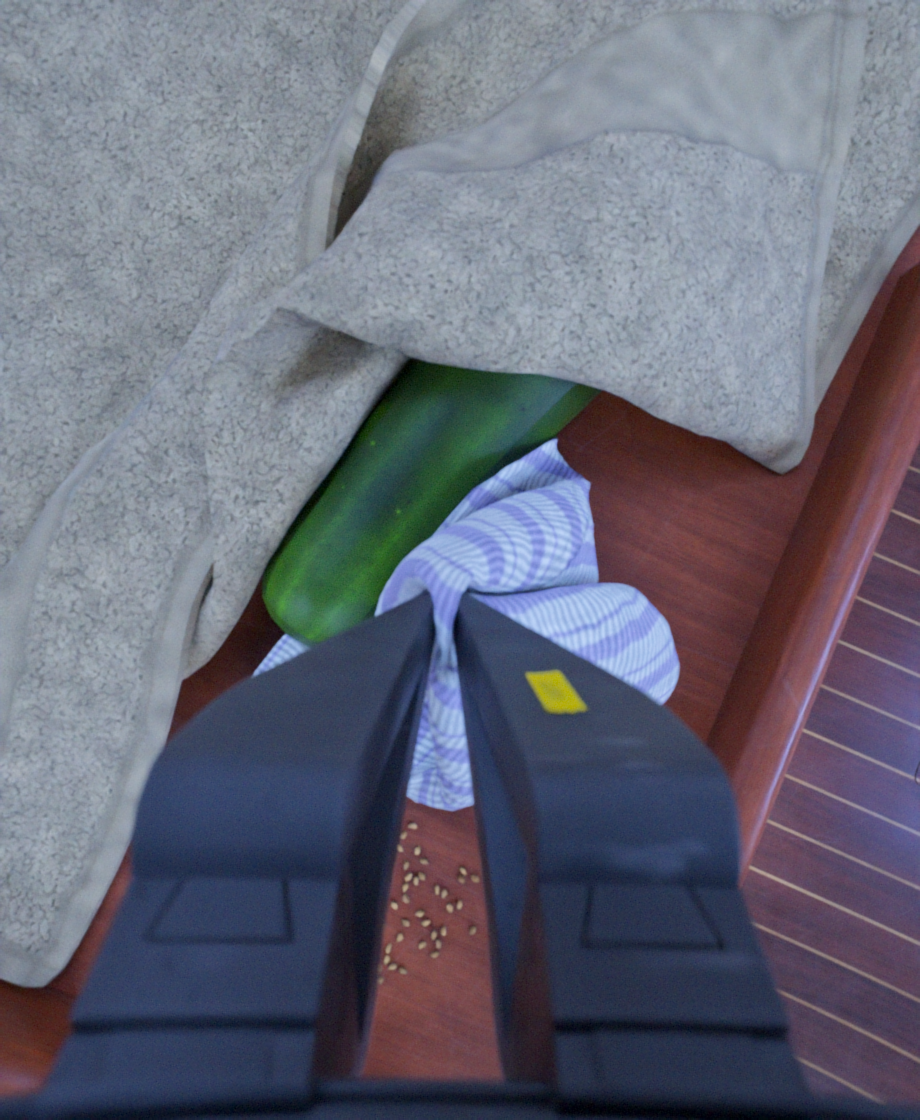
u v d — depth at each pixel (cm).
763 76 21.4
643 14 20.8
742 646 24.3
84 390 21.8
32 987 22.5
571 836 7.0
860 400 24.0
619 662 18.5
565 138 20.0
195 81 24.3
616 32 20.9
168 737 23.4
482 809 11.0
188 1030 6.0
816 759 98.6
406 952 23.3
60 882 22.6
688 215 19.0
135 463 20.5
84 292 22.9
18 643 19.9
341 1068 7.9
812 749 98.6
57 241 23.3
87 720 21.2
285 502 19.6
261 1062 5.8
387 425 20.3
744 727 22.0
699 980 6.3
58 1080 5.7
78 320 22.5
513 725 8.2
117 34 24.3
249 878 7.0
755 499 24.6
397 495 19.9
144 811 6.9
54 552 19.8
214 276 23.9
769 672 21.9
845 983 96.9
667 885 7.1
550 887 7.0
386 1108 5.9
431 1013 23.2
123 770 22.0
